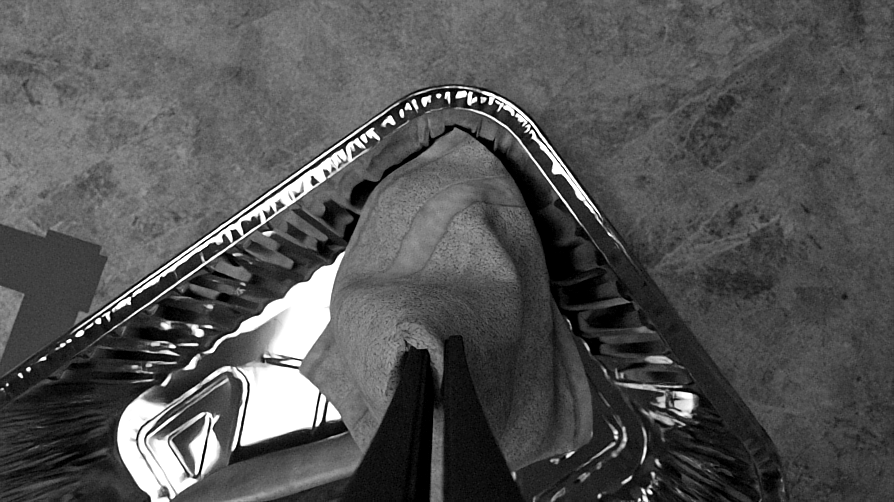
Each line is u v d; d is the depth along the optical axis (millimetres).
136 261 273
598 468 260
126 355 228
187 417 267
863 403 259
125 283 273
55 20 284
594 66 275
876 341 261
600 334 244
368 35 279
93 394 241
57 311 272
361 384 154
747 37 274
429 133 224
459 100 211
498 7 279
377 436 85
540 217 226
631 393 255
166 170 277
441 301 141
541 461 261
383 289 161
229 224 208
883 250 264
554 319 263
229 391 267
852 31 273
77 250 274
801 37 273
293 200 209
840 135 269
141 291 208
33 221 276
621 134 272
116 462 263
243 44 281
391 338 121
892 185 267
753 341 263
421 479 81
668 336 202
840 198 267
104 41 283
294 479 223
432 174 220
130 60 281
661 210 269
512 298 171
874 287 263
